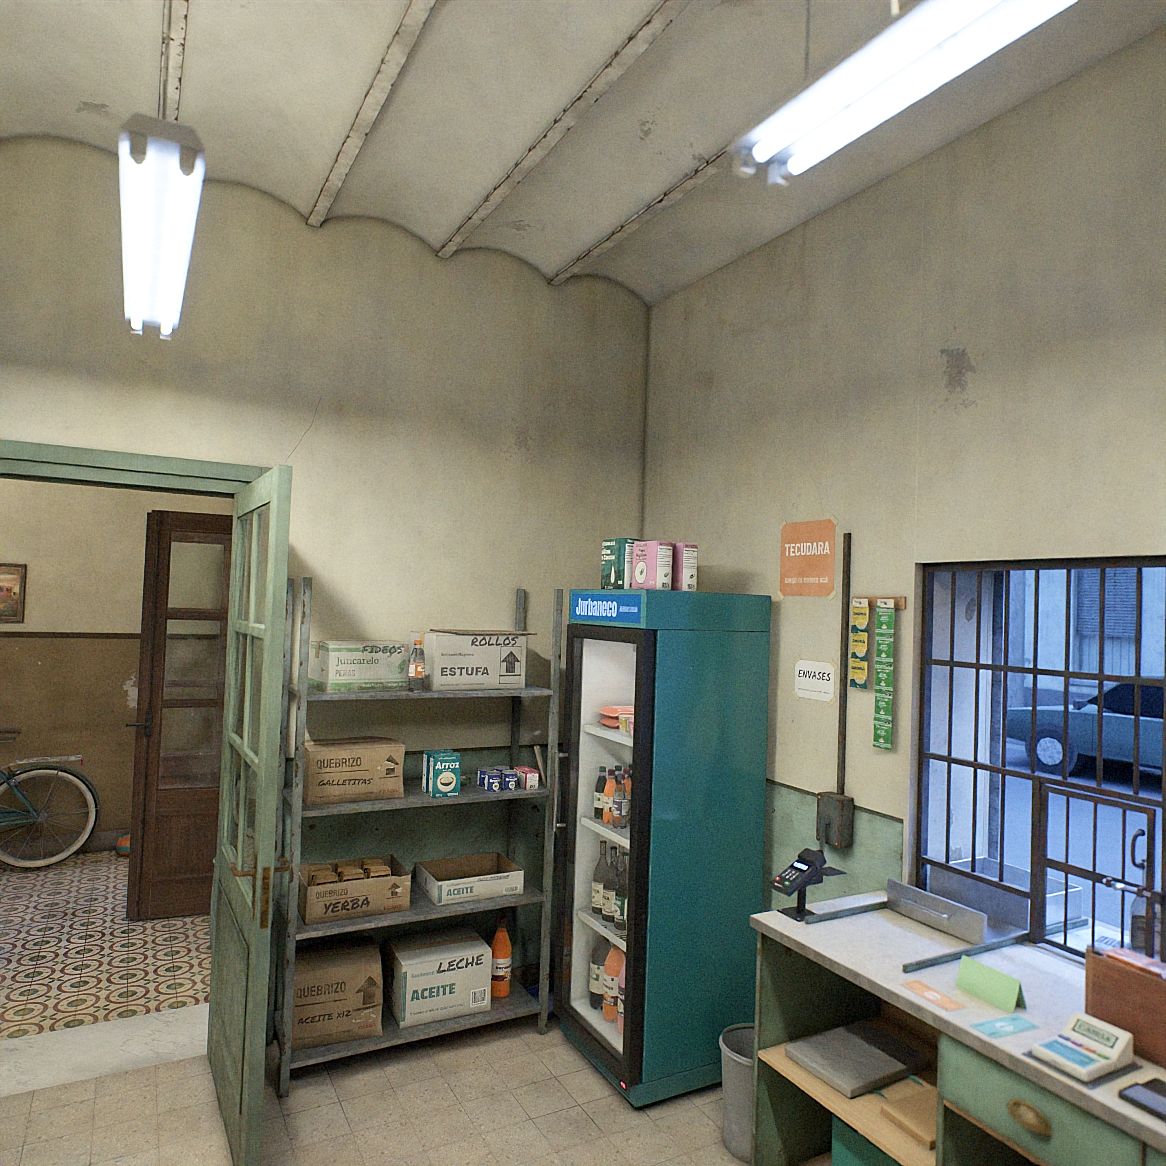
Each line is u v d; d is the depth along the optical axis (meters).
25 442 3.053
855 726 3.030
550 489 4.117
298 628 3.529
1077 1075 1.725
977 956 2.341
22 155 3.069
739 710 3.284
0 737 5.585
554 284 4.124
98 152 3.188
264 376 3.472
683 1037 3.139
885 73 1.249
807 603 3.274
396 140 3.036
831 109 1.344
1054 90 2.469
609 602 3.307
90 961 4.129
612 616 3.281
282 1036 3.068
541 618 4.086
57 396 3.116
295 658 3.522
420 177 3.326
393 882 3.344
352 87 2.665
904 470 2.889
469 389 3.914
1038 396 2.469
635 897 3.041
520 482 4.038
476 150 3.073
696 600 3.187
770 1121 2.605
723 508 3.772
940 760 2.759
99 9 2.418
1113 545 2.259
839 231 3.215
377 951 3.406
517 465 4.031
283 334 3.510
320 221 3.523
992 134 2.646
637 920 3.044
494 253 3.982
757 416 3.593
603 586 3.594
